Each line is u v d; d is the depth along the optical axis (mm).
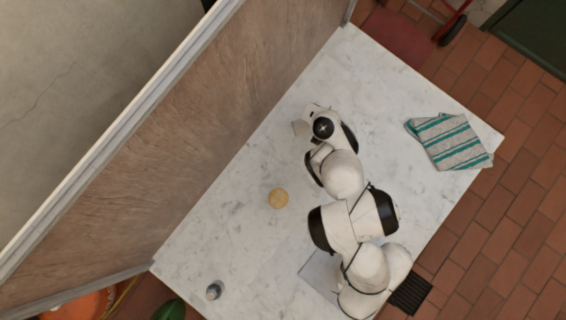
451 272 2391
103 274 1176
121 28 1332
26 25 1004
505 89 2532
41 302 873
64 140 1456
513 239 2418
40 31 1052
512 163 2474
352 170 1052
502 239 2418
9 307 771
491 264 2400
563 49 2325
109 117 1623
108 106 1565
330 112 1377
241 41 873
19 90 1119
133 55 1491
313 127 1331
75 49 1207
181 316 2245
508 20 2364
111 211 889
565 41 2272
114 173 768
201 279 1618
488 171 2467
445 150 1659
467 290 2380
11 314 775
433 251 2405
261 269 1624
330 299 1601
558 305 2374
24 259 640
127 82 1573
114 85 1508
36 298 857
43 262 765
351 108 1709
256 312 1605
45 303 873
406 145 1692
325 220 1018
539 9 2202
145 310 2351
